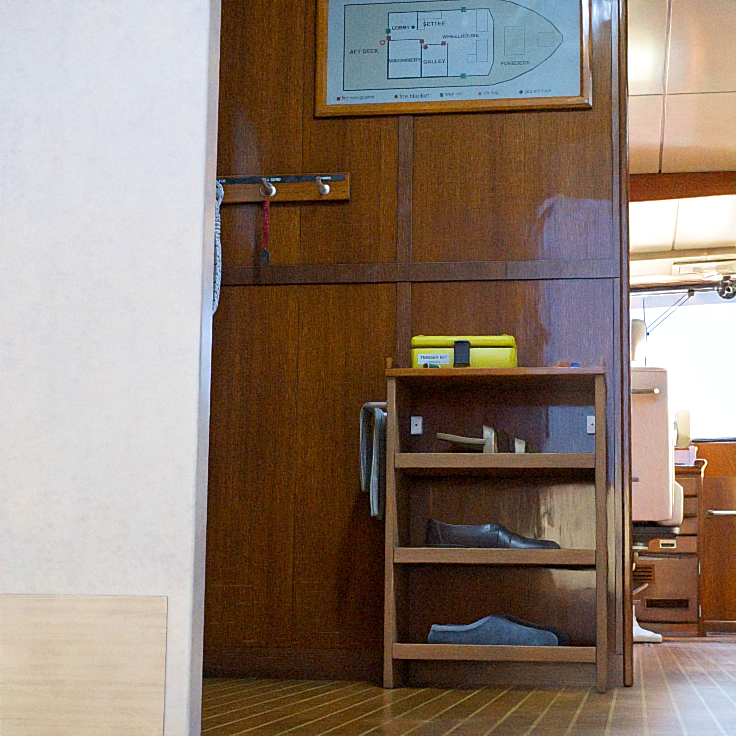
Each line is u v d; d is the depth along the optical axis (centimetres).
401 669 347.5
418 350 350.6
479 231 371.4
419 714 261.6
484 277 369.1
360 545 365.6
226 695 303.3
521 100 372.5
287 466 370.9
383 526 365.4
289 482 370.3
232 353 376.8
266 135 383.0
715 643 709.7
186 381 125.8
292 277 376.4
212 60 130.5
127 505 125.2
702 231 770.4
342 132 380.1
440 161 375.2
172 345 126.4
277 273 377.2
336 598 364.8
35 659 124.5
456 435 365.6
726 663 488.4
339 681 357.5
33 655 124.6
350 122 380.1
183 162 128.4
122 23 130.9
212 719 245.4
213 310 371.9
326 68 381.8
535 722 248.2
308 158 380.5
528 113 373.5
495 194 372.0
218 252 373.6
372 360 371.2
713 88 585.2
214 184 130.7
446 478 364.6
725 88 585.1
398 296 371.9
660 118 622.7
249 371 375.5
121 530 125.0
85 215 129.1
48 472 126.6
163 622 123.3
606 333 363.4
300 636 364.9
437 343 350.3
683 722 252.3
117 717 122.8
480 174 373.3
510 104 372.8
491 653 330.8
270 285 377.6
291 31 385.7
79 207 129.3
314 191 377.5
